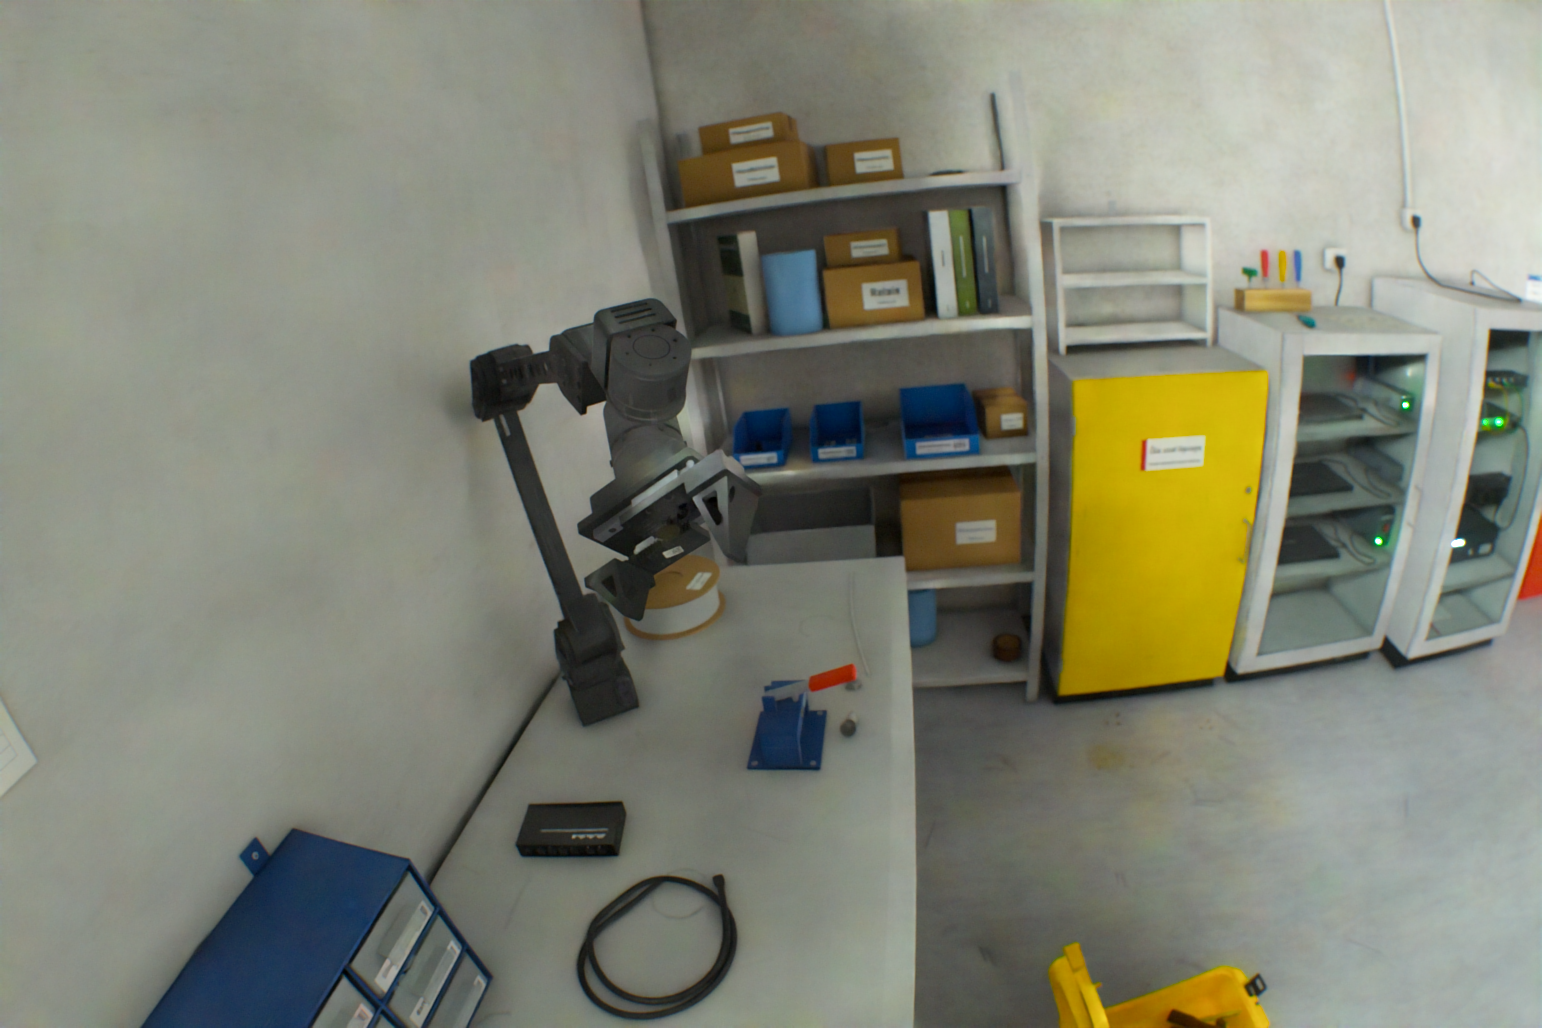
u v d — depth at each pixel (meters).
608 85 1.617
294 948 0.440
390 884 0.517
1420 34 1.324
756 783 0.881
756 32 1.884
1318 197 1.704
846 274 1.806
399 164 0.837
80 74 0.350
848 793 0.837
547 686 1.175
